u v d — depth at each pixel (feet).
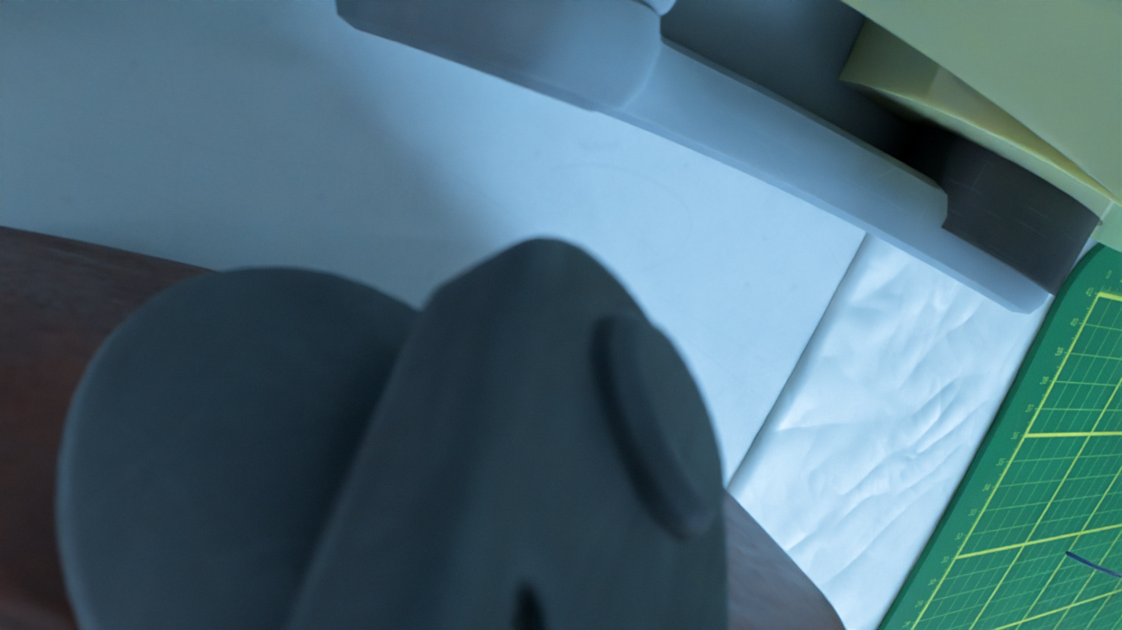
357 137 0.377
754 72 0.347
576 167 0.429
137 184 0.354
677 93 0.310
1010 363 0.698
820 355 0.596
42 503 0.184
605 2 0.206
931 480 0.773
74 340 0.252
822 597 0.350
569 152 0.421
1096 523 1.010
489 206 0.427
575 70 0.217
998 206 0.342
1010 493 0.842
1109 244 0.398
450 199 0.417
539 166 0.421
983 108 0.293
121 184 0.351
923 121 0.354
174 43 0.318
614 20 0.209
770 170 0.346
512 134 0.403
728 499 0.399
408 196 0.408
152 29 0.310
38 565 0.169
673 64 0.300
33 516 0.180
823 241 0.524
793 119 0.331
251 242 0.394
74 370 0.237
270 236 0.396
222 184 0.369
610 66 0.218
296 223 0.396
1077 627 1.261
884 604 0.903
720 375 0.573
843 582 0.831
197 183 0.364
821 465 0.686
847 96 0.371
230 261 0.397
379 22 0.282
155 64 0.321
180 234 0.378
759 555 0.355
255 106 0.350
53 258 0.305
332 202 0.396
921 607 0.929
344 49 0.346
